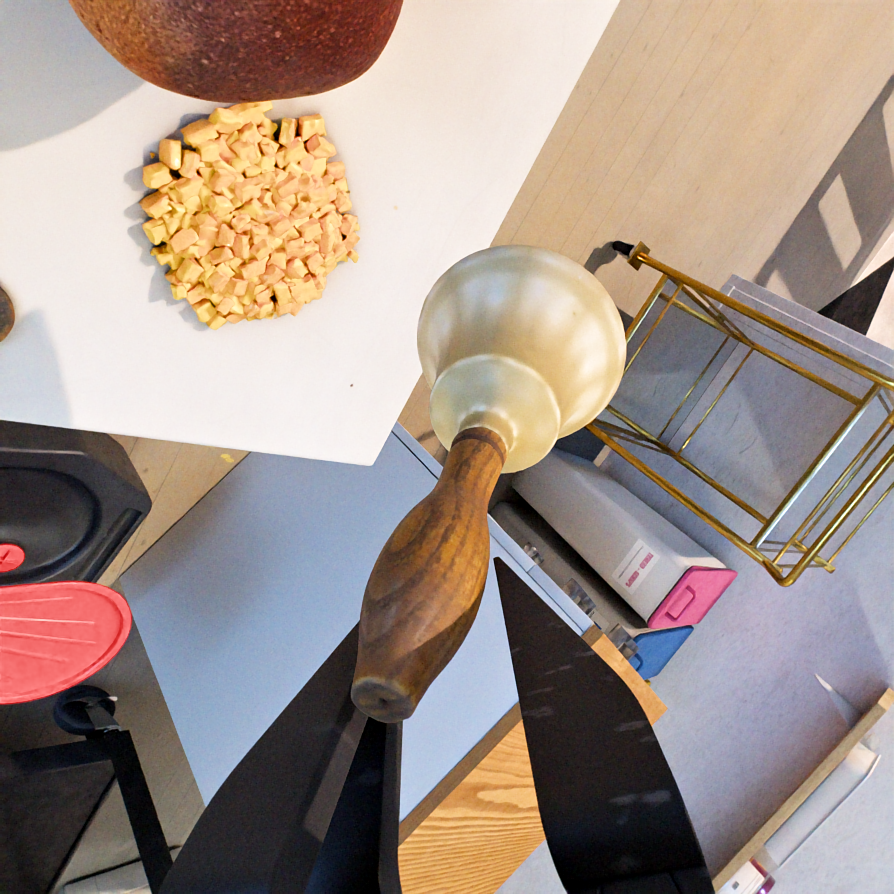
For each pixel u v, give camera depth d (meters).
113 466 0.983
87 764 1.250
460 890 1.215
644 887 0.083
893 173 2.449
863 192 2.382
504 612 0.132
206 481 1.291
